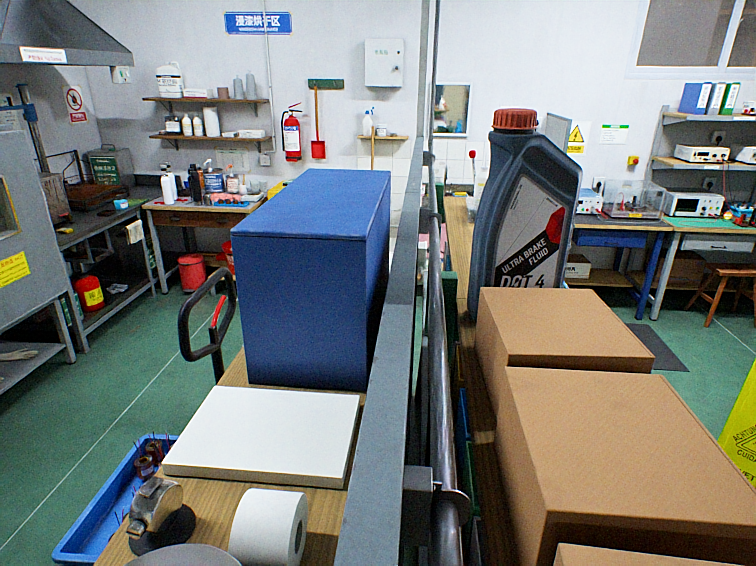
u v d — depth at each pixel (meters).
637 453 0.404
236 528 0.389
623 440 0.418
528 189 0.721
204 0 3.734
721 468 0.390
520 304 0.665
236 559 0.384
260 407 0.597
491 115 3.875
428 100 3.874
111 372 3.015
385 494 0.325
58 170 3.790
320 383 0.657
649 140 3.840
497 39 3.652
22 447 2.410
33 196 2.610
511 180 0.714
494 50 3.684
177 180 4.328
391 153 4.067
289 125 3.901
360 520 0.306
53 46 2.790
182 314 1.220
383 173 0.915
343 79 3.850
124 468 1.203
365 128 3.919
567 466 0.390
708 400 2.818
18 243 2.528
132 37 3.894
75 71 3.924
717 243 3.437
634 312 3.861
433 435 0.433
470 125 3.922
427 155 1.902
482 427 0.592
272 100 3.990
